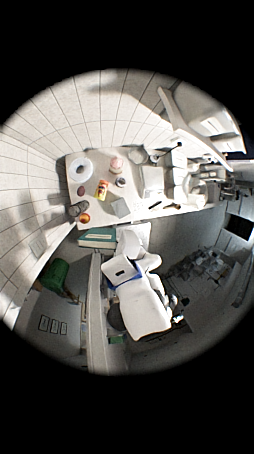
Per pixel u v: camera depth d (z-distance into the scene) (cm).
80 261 176.0
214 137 7.4
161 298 13.2
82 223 55.6
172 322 146.6
